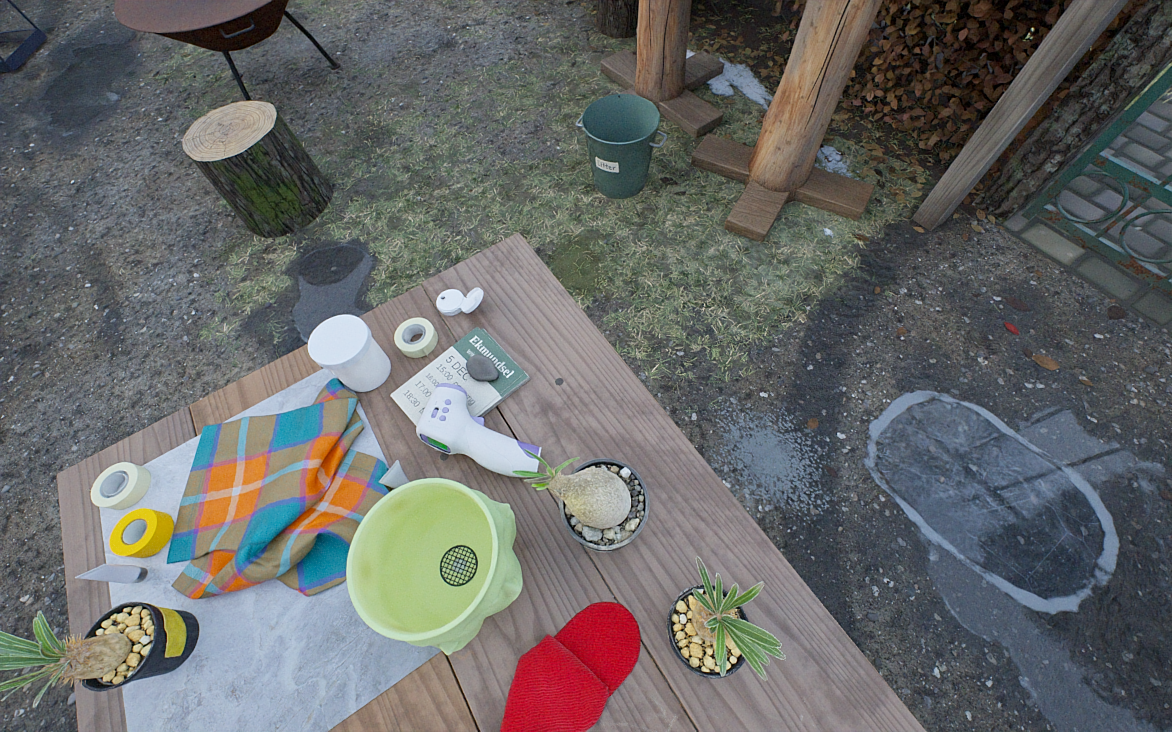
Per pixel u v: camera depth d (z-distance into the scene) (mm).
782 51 2221
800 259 1639
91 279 1825
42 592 1280
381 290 1700
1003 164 1784
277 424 620
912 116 1945
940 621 1110
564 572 515
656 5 1726
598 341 652
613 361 635
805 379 1424
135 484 576
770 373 1442
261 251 1834
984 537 1188
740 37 2296
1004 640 1084
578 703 447
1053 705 1023
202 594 510
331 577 524
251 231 1881
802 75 1406
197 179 2068
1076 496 1218
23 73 2605
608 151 1629
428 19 2585
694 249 1692
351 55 2464
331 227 1870
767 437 1348
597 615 491
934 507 1229
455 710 463
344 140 2128
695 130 1941
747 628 354
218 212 1957
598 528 483
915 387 1389
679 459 566
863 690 448
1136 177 1324
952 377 1395
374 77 2352
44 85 2530
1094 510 1200
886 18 1689
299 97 2314
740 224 1670
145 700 484
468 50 2410
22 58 2635
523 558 525
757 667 342
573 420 599
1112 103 1275
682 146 1956
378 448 597
